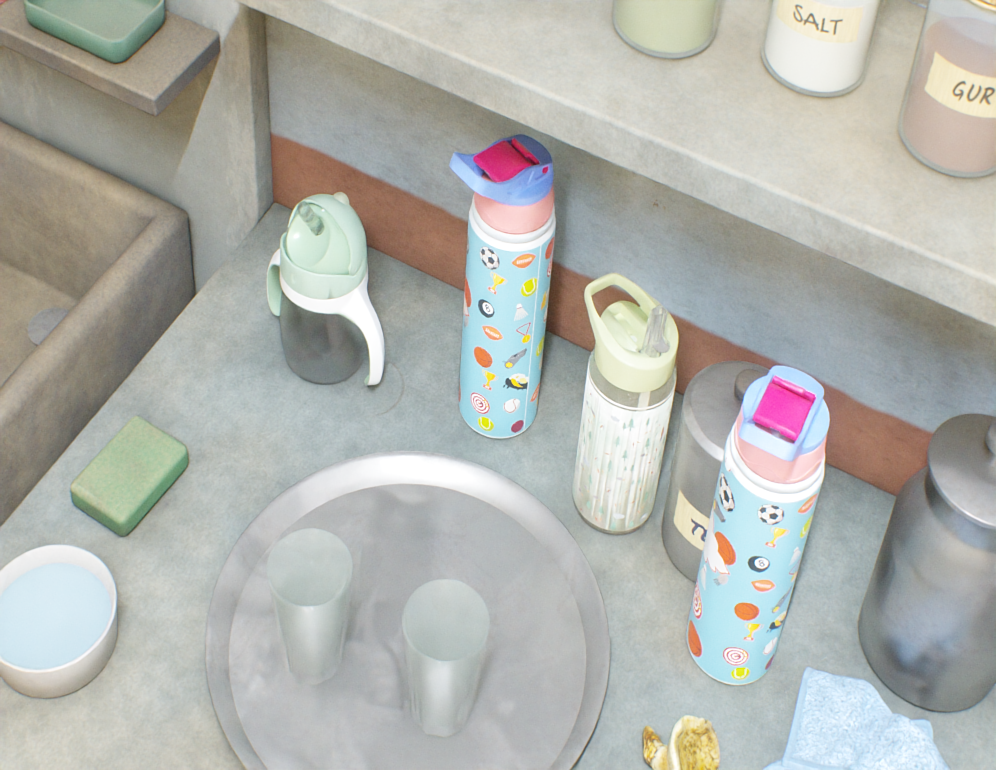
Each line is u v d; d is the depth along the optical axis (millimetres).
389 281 1380
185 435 1248
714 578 1073
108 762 1054
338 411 1275
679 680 1126
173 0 1322
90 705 1082
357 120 1332
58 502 1196
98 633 1093
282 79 1351
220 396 1278
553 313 1340
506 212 1124
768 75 952
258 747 1064
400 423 1271
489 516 1208
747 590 1057
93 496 1174
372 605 1147
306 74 1333
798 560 1056
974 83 854
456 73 953
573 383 1313
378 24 964
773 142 909
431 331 1343
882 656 1122
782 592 1065
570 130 933
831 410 1242
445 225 1348
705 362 1282
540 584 1169
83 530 1180
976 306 856
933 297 867
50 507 1192
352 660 1115
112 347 1405
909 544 1061
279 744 1067
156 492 1191
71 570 1127
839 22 902
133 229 1476
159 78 1267
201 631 1127
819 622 1167
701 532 1146
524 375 1226
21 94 1499
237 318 1338
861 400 1221
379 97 1304
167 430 1250
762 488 999
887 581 1095
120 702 1085
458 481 1223
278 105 1371
